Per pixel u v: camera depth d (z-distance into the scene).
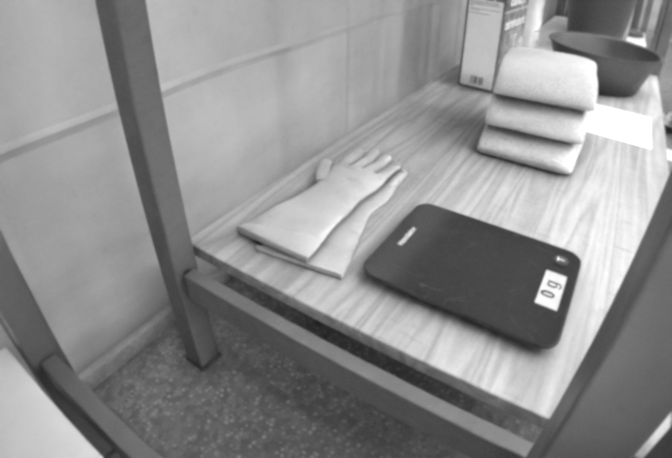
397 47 1.101
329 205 0.599
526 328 0.411
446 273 0.480
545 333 0.404
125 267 0.611
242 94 0.700
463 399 0.587
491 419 0.559
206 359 0.633
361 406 0.585
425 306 0.465
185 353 0.661
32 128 0.443
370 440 0.543
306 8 0.757
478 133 0.833
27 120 0.436
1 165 0.426
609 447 0.189
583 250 0.535
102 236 0.564
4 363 0.373
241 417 0.572
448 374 0.395
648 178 0.690
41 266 0.499
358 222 0.590
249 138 0.748
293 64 0.780
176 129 0.614
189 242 0.533
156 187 0.465
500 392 0.374
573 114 0.651
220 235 0.574
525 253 0.505
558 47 1.071
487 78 1.019
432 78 1.361
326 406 0.586
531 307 0.434
